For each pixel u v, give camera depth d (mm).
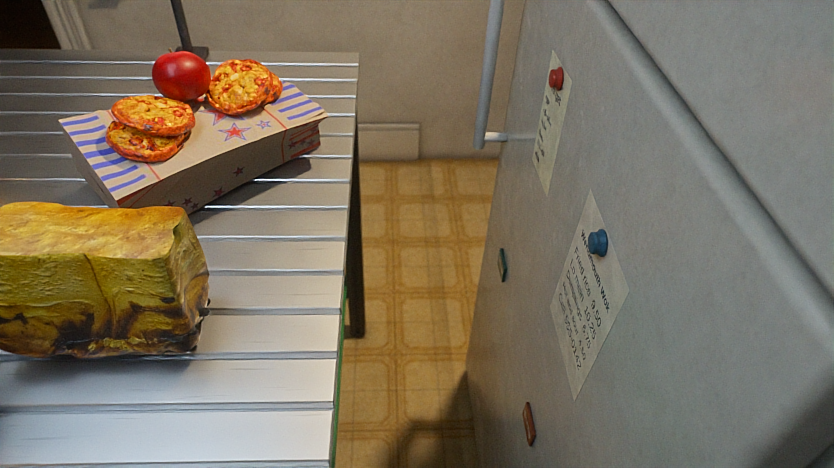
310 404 575
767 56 335
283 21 1958
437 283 1865
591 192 619
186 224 573
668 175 453
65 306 542
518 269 957
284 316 650
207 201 782
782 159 323
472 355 1459
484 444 1293
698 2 408
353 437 1470
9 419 551
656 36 471
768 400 337
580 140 653
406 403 1545
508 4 1946
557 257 742
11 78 1036
